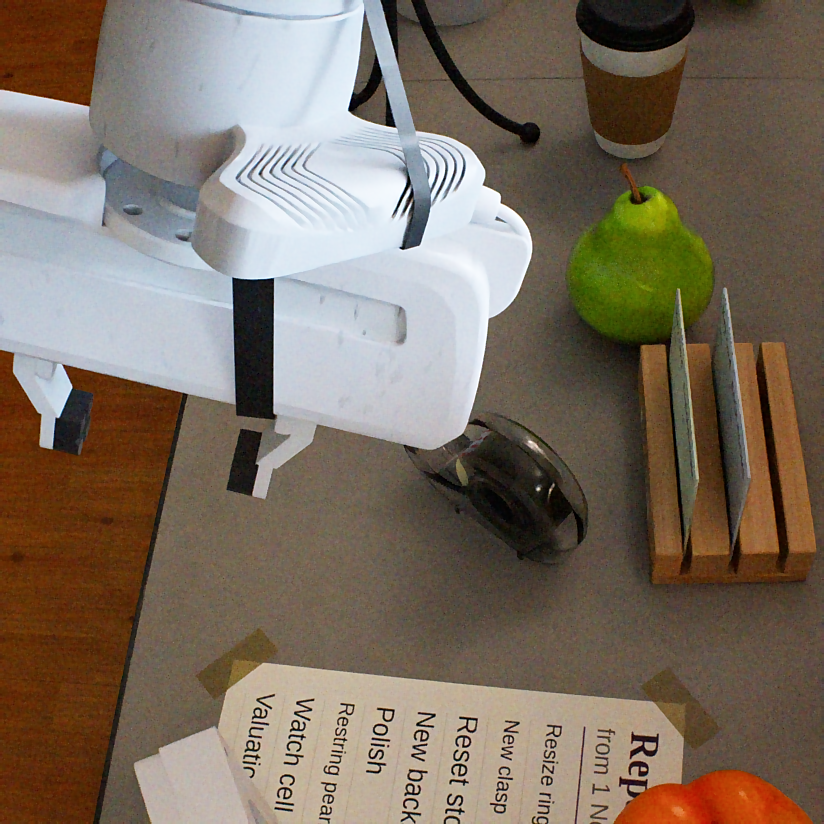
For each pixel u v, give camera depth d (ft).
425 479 2.042
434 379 1.290
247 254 0.975
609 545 1.937
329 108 1.105
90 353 1.291
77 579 5.264
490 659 1.849
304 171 1.021
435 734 1.789
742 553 1.798
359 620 1.909
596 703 1.790
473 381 1.294
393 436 1.342
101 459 5.612
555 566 1.926
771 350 1.996
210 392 1.317
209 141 1.065
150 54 1.032
